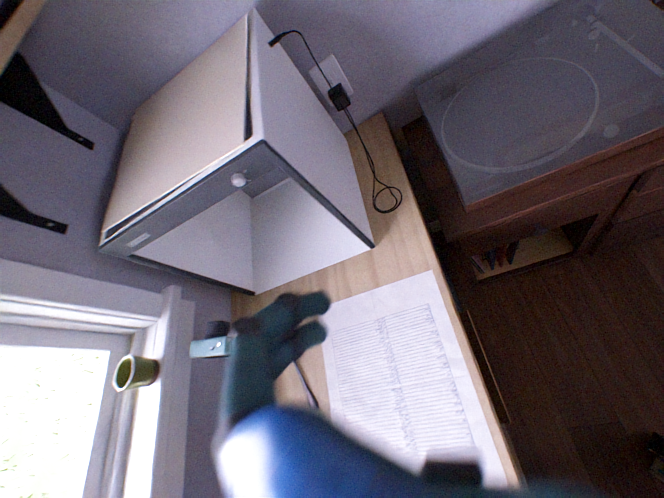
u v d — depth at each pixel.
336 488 0.067
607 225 0.857
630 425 0.983
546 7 0.675
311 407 0.086
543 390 1.124
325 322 0.698
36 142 0.589
